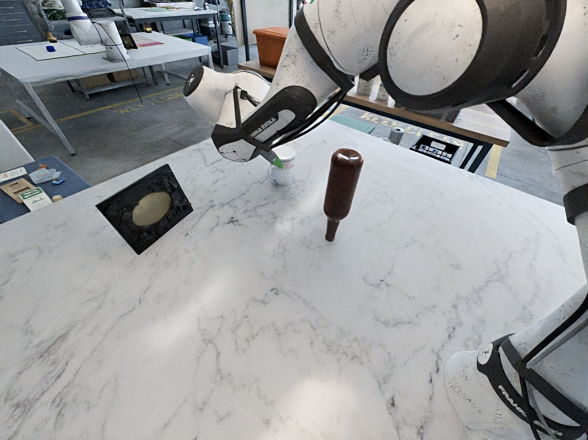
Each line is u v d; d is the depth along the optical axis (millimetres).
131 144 2654
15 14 3801
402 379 455
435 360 481
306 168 930
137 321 502
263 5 2006
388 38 203
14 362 440
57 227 663
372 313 542
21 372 430
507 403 344
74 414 395
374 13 250
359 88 1632
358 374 457
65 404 403
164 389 425
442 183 910
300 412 413
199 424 395
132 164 2395
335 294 569
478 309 563
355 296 568
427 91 199
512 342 350
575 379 272
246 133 422
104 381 428
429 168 979
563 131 199
